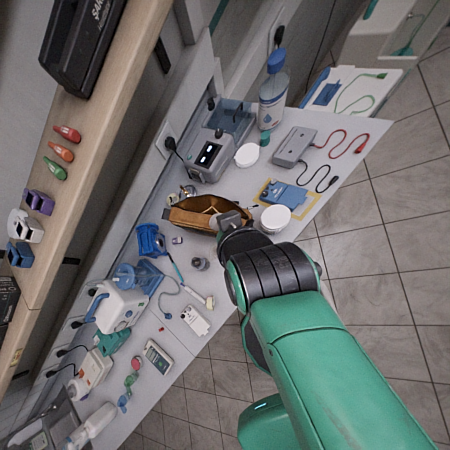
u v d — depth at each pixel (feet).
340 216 3.573
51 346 2.655
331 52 3.793
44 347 2.764
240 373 4.412
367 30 2.138
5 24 0.941
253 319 0.436
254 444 1.257
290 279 0.410
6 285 1.290
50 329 2.687
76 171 0.993
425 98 3.066
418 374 2.948
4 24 0.939
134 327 2.619
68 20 0.844
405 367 3.025
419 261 3.006
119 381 2.724
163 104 1.737
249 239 0.632
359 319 3.351
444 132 2.941
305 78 3.785
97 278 2.463
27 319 1.264
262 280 0.428
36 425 3.828
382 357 3.171
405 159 3.151
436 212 2.939
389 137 3.270
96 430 2.352
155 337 2.405
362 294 3.347
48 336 2.715
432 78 3.037
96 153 0.930
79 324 2.658
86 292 2.430
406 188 3.127
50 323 2.606
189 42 1.586
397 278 3.127
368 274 3.319
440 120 2.968
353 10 3.526
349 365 0.273
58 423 3.909
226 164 1.920
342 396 0.255
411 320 3.018
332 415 0.251
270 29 2.077
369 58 2.310
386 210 3.241
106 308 2.028
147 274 2.451
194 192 2.134
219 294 1.970
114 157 1.804
